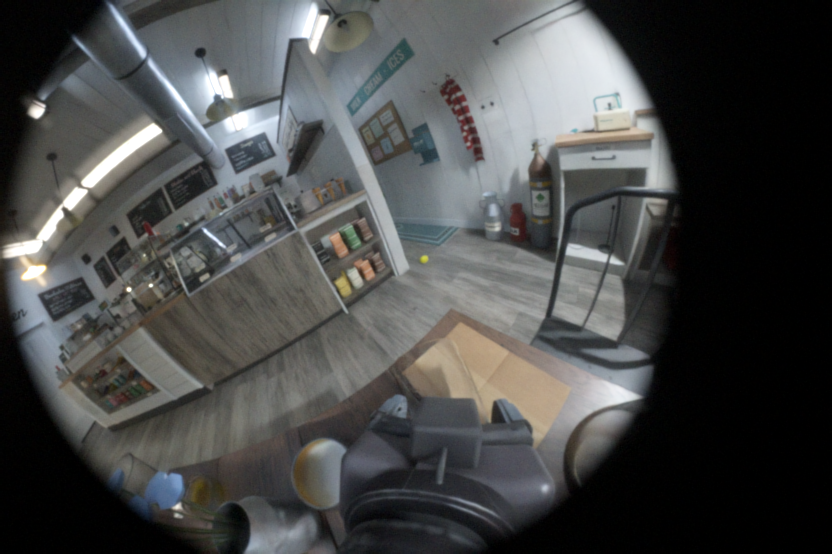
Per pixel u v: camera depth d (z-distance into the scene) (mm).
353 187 1489
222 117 1181
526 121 728
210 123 1790
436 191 1934
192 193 2515
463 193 1612
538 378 95
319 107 1206
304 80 1121
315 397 826
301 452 117
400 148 2026
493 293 905
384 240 1503
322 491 83
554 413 57
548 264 770
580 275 536
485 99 889
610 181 355
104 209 1513
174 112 933
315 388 888
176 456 435
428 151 1701
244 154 2800
